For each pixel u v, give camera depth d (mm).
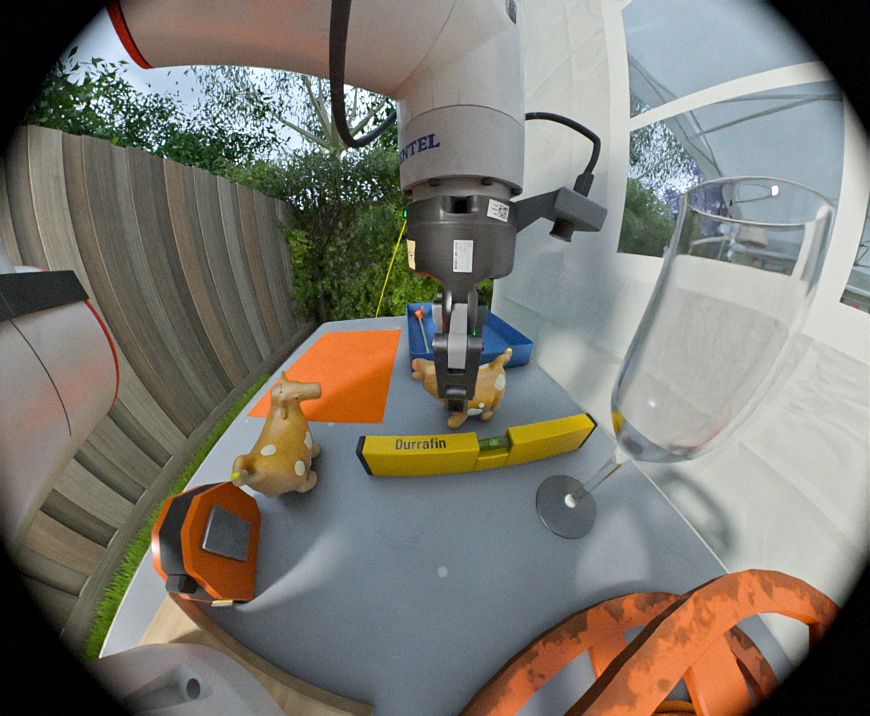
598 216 79
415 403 236
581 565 72
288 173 1135
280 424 122
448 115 51
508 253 98
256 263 1207
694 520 95
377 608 59
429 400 242
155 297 426
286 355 1714
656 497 96
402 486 139
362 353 351
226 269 900
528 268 488
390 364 318
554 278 395
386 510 119
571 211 82
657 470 167
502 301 666
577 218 83
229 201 782
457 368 100
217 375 841
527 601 60
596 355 302
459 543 99
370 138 71
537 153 331
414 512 120
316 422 194
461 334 92
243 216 954
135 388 320
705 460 106
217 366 848
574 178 264
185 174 408
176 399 527
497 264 97
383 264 2060
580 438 151
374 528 105
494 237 87
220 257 822
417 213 88
